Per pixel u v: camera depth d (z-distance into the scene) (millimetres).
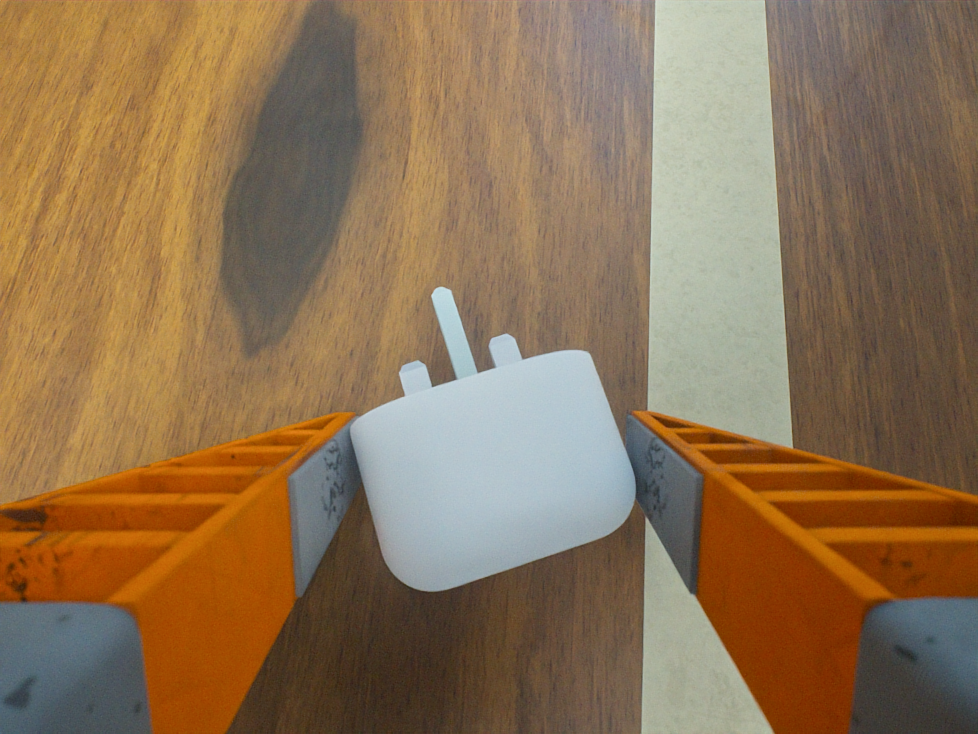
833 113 195
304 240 184
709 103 197
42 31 217
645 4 213
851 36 206
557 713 140
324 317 175
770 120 194
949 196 183
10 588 59
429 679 143
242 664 66
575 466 99
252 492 73
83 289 181
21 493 160
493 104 200
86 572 59
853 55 203
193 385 169
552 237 182
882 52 203
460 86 203
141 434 165
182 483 82
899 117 194
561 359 106
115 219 189
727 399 163
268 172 193
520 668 143
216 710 60
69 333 176
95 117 203
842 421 161
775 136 192
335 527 103
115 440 165
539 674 142
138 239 186
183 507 70
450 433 100
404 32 212
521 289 177
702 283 175
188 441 164
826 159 189
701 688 140
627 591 148
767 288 174
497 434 100
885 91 197
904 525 70
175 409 167
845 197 184
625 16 211
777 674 61
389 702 141
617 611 147
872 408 162
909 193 184
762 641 64
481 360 169
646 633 145
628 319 172
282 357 171
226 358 172
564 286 177
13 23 218
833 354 167
